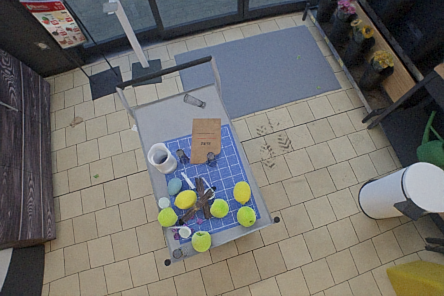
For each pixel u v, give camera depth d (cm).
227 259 174.7
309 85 225.7
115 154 204.0
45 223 164.5
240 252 176.3
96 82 229.5
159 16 219.9
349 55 206.4
